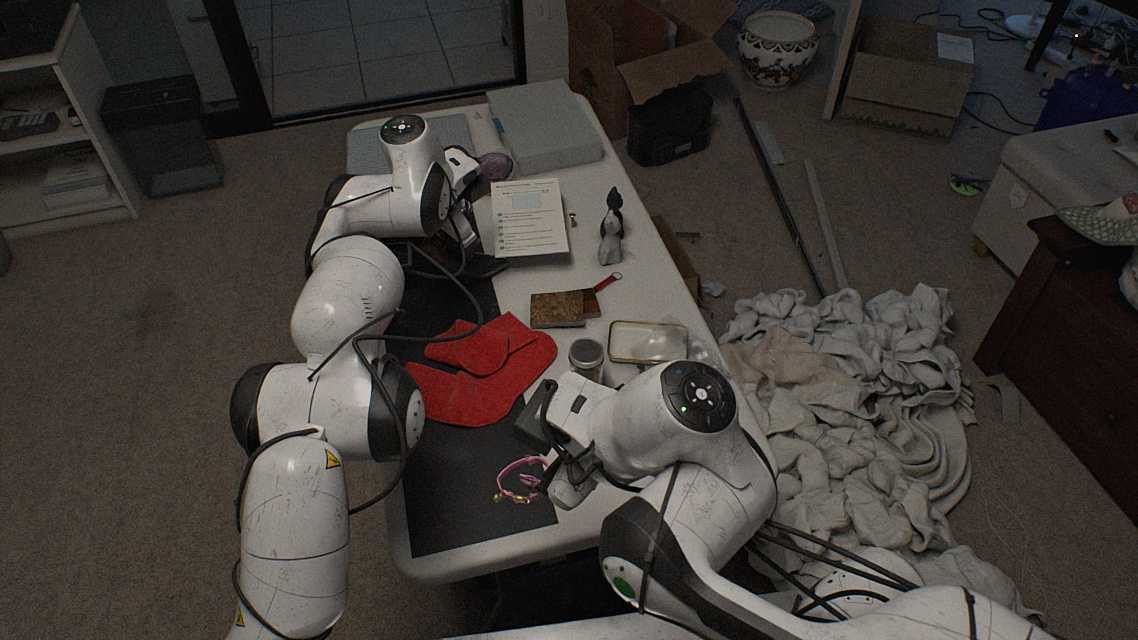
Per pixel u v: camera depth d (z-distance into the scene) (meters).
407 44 3.702
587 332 1.364
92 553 1.855
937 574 1.578
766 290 2.486
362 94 3.374
